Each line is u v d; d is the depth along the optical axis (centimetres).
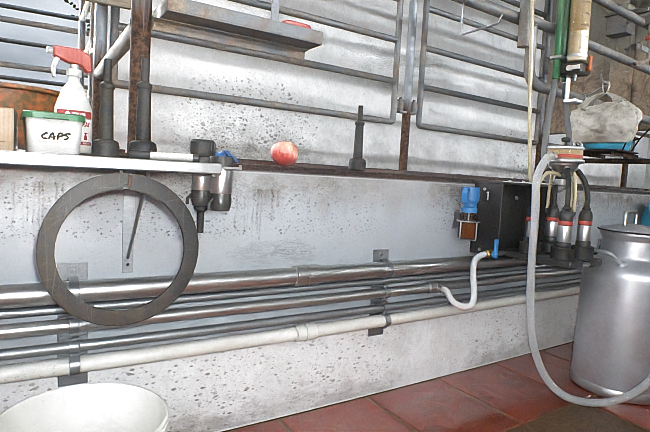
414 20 262.6
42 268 71.8
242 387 133.5
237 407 133.3
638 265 160.6
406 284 163.1
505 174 435.5
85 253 108.2
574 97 214.3
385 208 154.6
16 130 93.5
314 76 317.8
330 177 141.9
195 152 106.2
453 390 166.3
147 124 99.4
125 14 251.8
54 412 95.2
